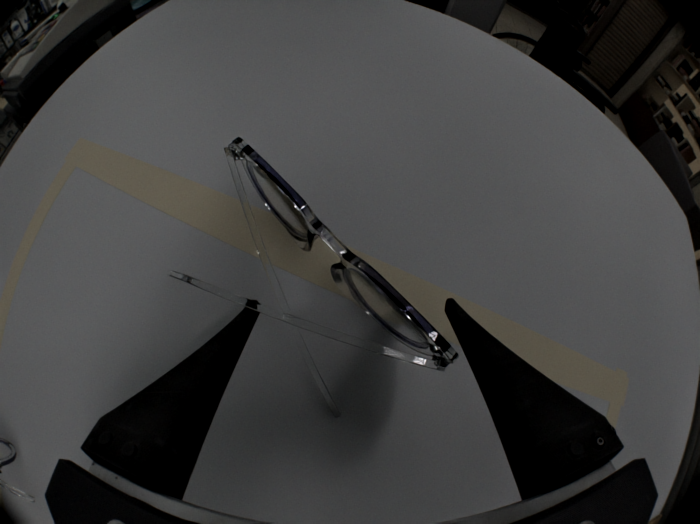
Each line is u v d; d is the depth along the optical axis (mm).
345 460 124
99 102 187
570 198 198
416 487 121
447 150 193
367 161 181
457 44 262
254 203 163
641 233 209
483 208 180
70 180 156
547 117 237
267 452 122
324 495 116
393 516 114
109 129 175
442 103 212
